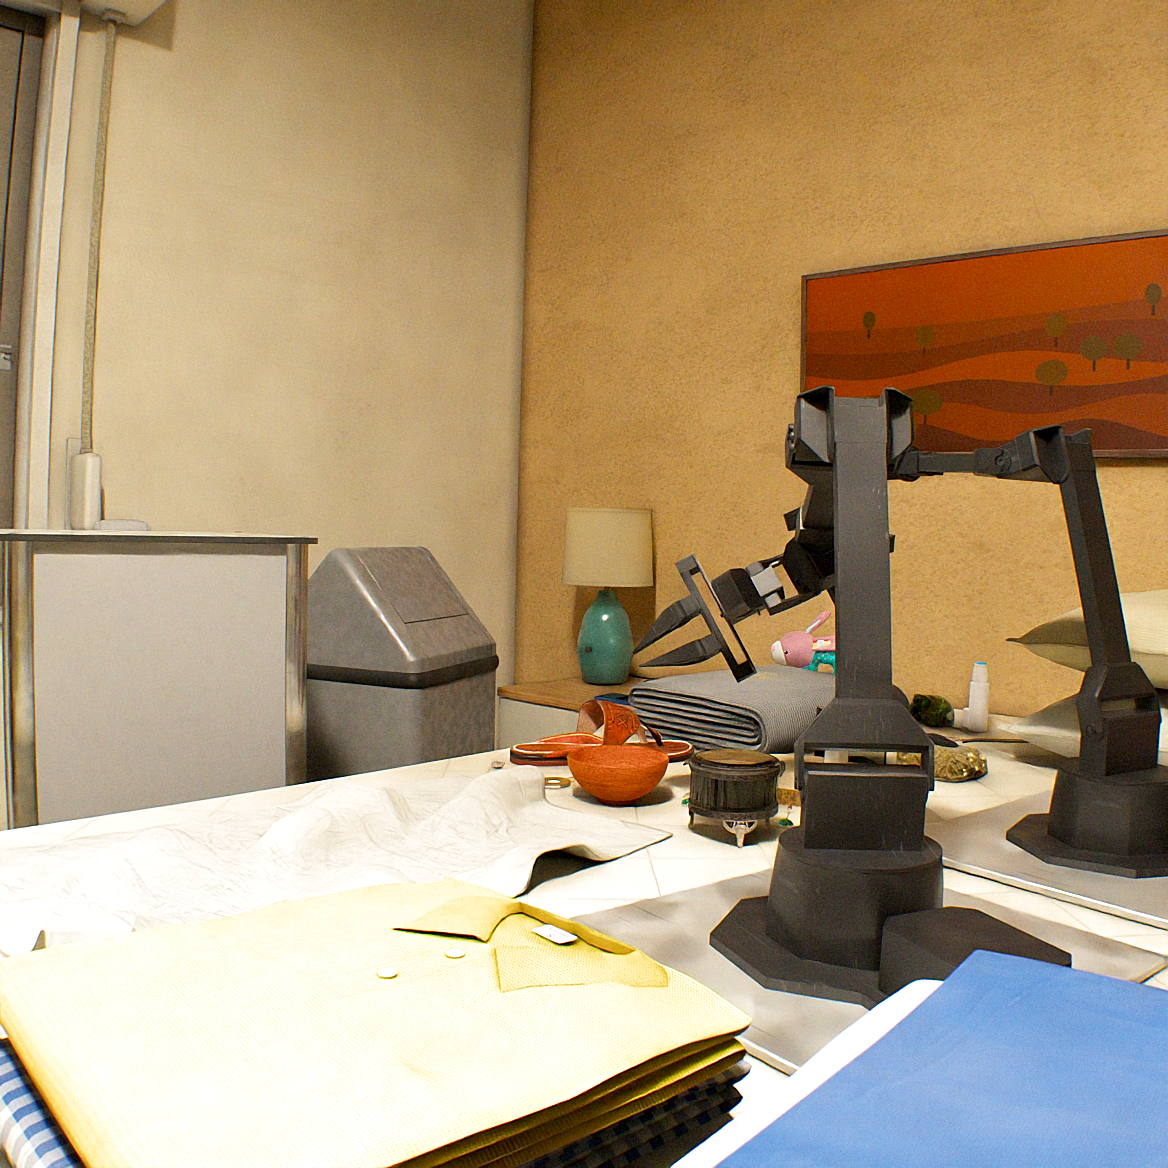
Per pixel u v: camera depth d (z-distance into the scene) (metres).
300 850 0.948
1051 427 1.062
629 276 2.556
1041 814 1.111
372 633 1.912
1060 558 1.850
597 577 2.310
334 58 2.331
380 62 2.427
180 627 1.379
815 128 2.188
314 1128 0.351
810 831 0.755
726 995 0.685
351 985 0.471
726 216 2.355
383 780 1.294
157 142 2.032
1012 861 0.974
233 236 2.178
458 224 2.636
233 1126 0.348
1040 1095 0.309
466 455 2.693
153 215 2.040
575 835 1.073
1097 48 1.768
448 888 0.639
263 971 0.479
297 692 1.463
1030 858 0.982
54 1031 0.405
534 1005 0.461
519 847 0.941
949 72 1.971
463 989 0.475
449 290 2.626
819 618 1.990
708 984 0.702
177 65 2.049
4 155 1.867
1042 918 0.820
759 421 2.302
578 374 2.676
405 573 2.078
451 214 2.617
